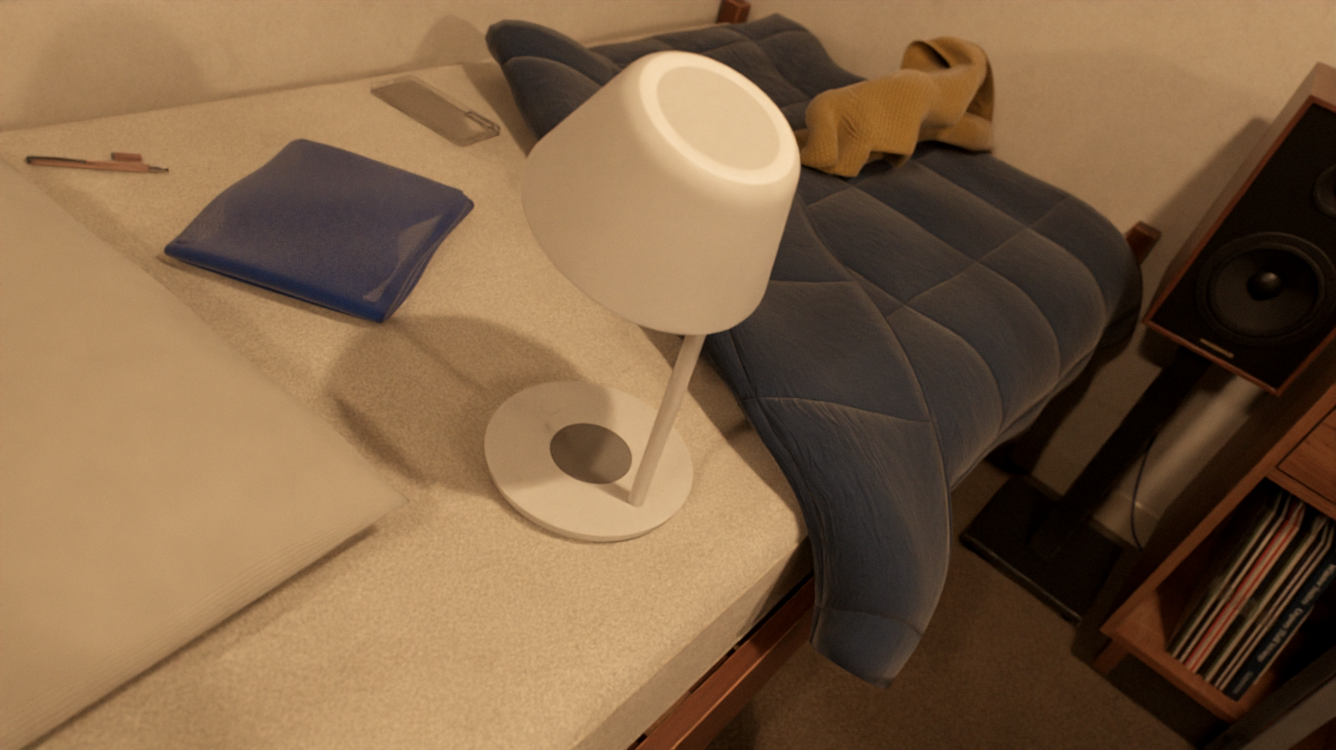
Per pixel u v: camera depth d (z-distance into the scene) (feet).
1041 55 5.339
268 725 1.935
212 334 2.341
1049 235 4.820
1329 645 5.267
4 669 1.620
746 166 1.922
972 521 5.858
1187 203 5.170
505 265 3.400
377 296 2.927
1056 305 4.328
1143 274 5.459
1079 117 5.343
